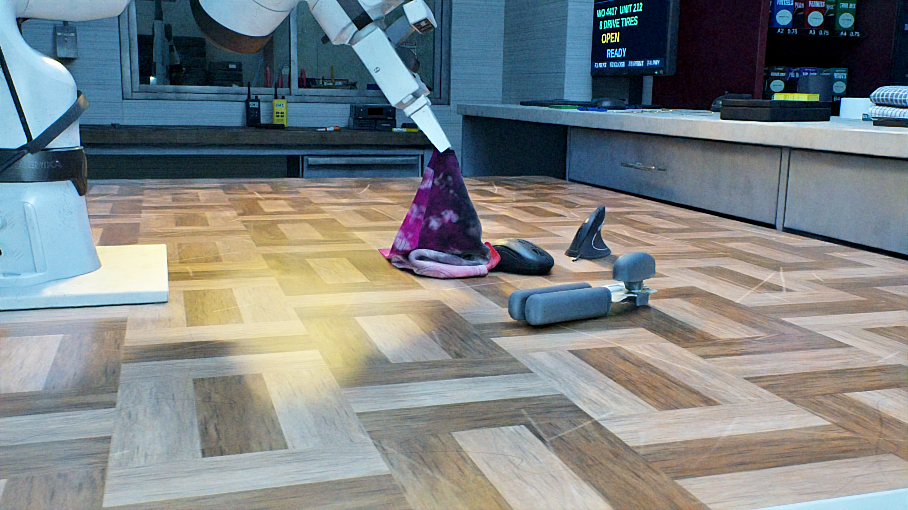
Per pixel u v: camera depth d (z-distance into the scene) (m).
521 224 1.559
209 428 0.605
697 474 0.548
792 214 1.659
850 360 0.794
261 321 0.881
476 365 0.754
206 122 3.788
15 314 0.889
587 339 0.841
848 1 3.977
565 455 0.572
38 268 0.967
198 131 3.303
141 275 1.014
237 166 3.860
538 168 3.523
